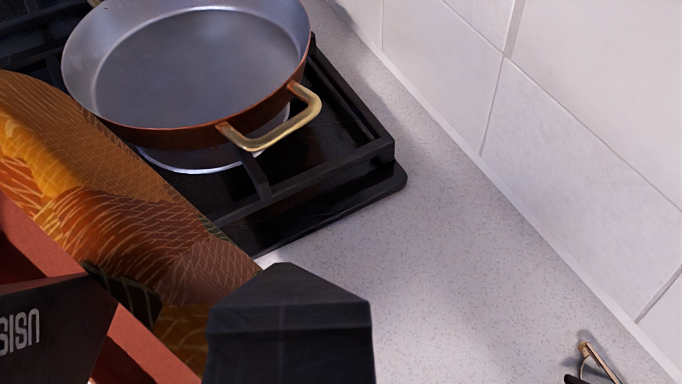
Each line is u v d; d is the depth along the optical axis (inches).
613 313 14.38
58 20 22.16
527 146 14.97
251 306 3.53
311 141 17.86
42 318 5.31
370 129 17.11
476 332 14.24
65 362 5.71
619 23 10.73
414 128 18.43
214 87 17.03
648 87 10.74
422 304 14.75
